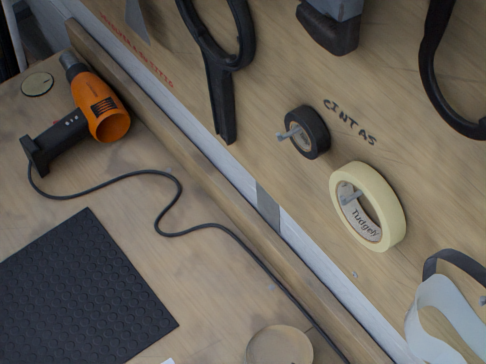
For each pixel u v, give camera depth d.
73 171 1.375
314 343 1.220
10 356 1.219
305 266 1.197
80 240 1.307
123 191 1.352
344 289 1.134
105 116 1.331
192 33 0.918
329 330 1.222
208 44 0.913
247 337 1.227
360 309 1.127
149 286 1.265
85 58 1.486
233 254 1.291
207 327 1.235
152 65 1.176
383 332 1.104
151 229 1.316
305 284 1.187
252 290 1.261
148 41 1.040
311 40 0.729
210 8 0.872
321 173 0.905
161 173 1.359
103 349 1.220
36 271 1.284
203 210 1.329
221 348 1.220
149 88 1.338
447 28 0.549
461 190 0.674
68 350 1.221
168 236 1.304
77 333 1.233
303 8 0.654
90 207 1.340
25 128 1.425
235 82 0.950
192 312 1.247
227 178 1.280
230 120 1.012
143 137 1.403
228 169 1.247
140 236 1.311
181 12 0.905
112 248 1.298
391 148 0.733
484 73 0.547
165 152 1.386
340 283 1.133
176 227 1.316
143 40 1.053
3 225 1.330
